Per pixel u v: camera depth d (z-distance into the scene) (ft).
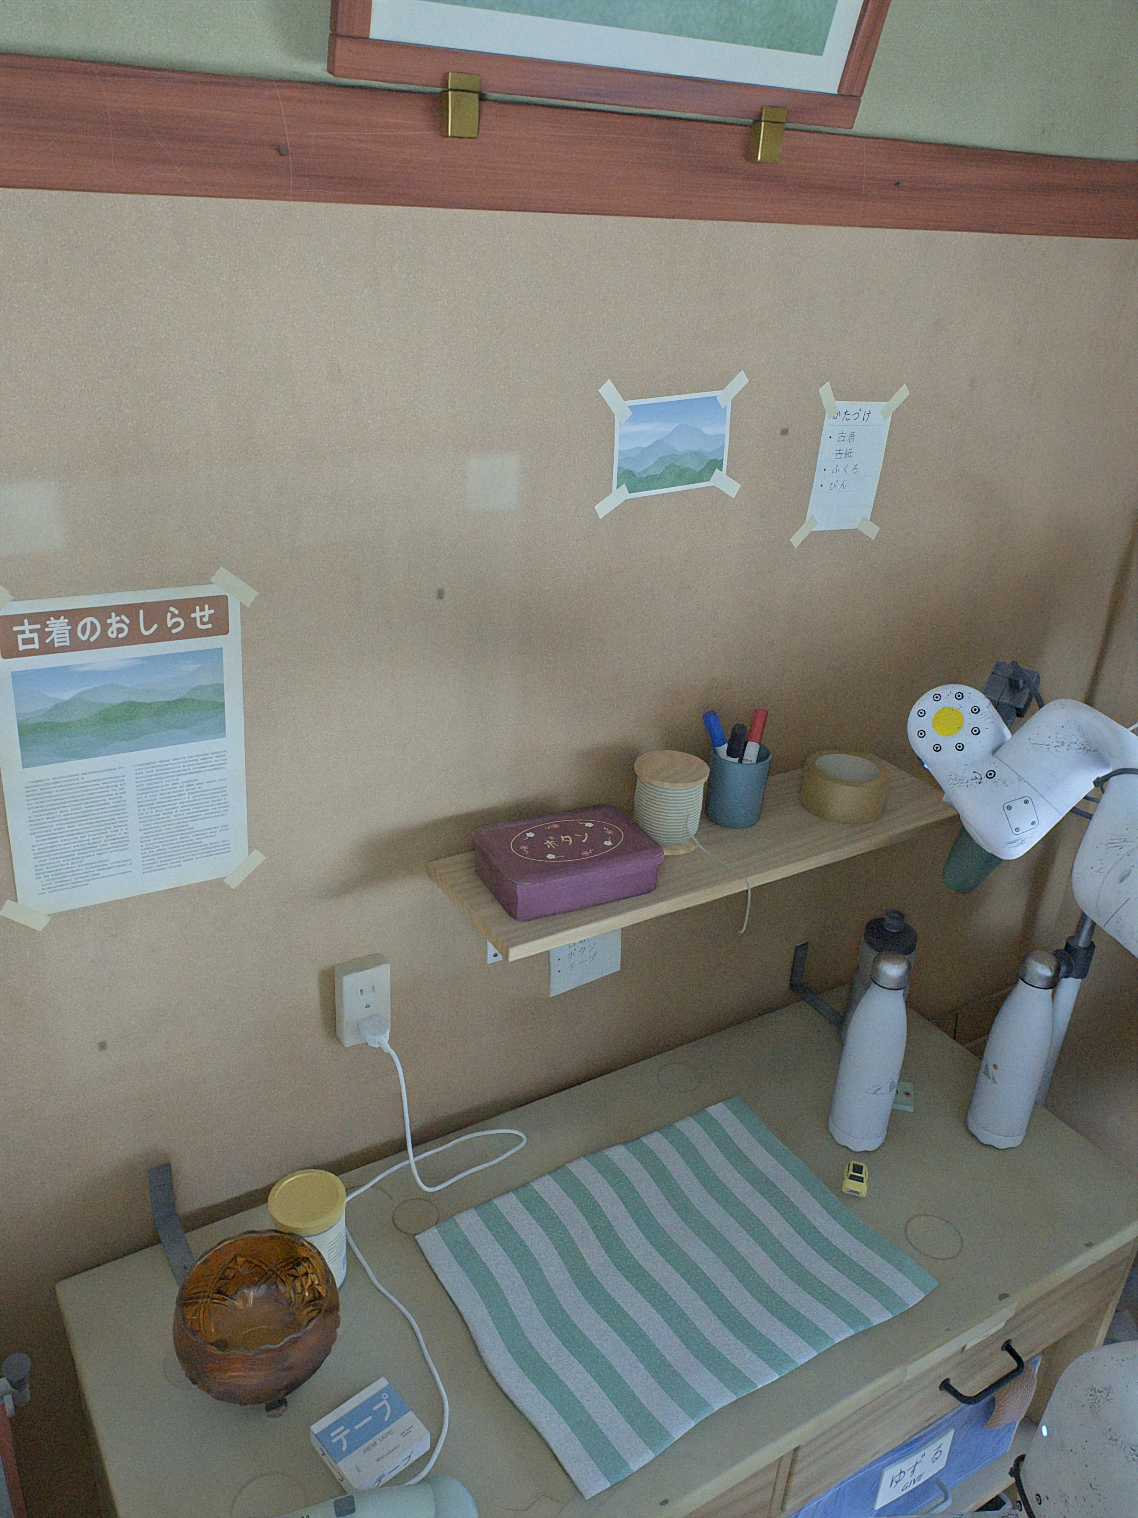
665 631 4.418
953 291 4.494
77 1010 3.764
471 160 3.272
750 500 4.381
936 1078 5.192
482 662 4.044
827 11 3.572
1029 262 4.642
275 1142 4.416
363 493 3.574
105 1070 3.907
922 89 4.052
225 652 3.539
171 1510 3.355
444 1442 3.580
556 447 3.860
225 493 3.356
